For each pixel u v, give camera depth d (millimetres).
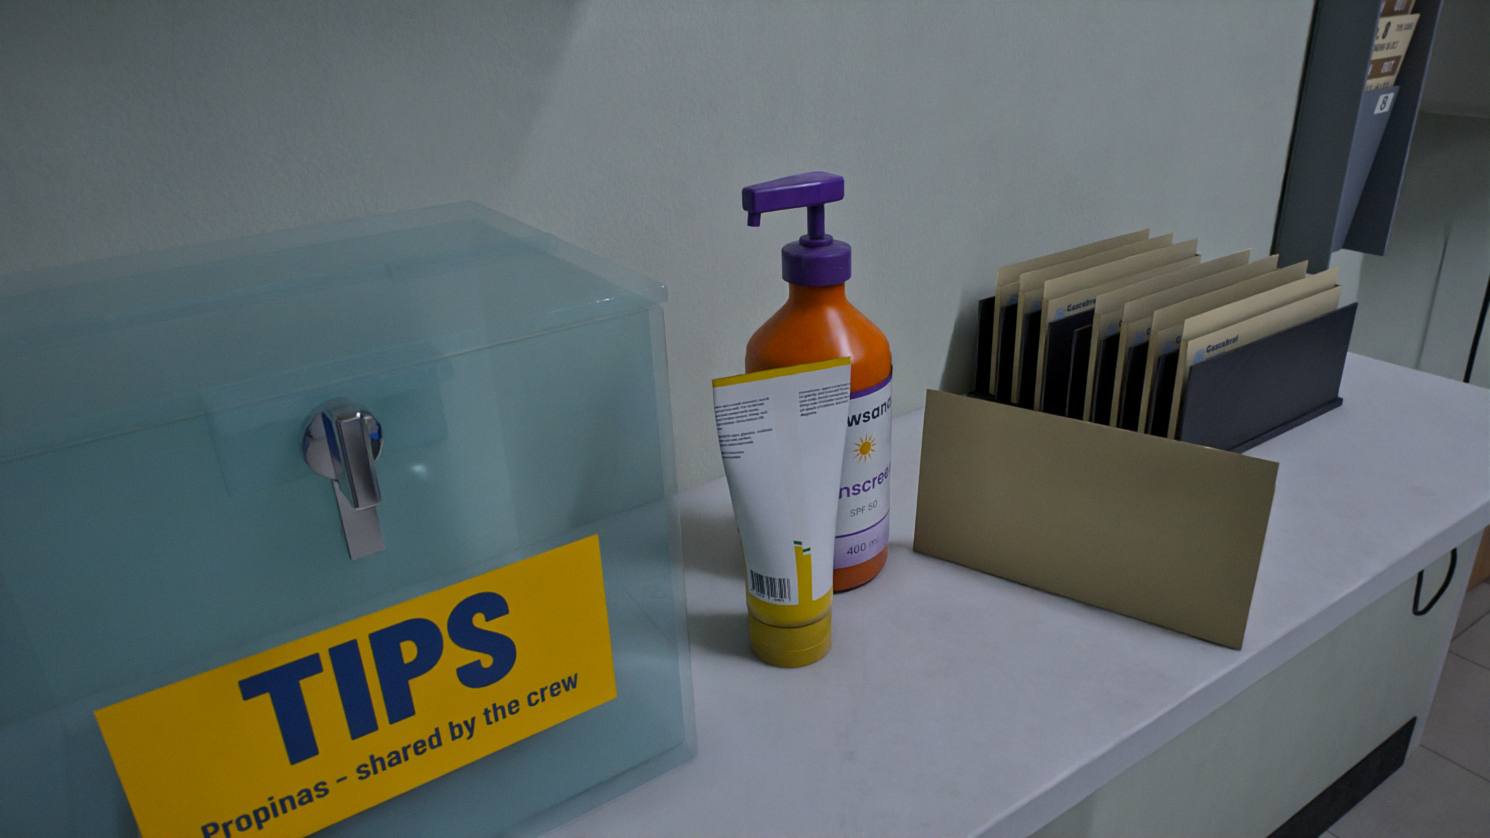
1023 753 409
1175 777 1192
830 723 430
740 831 379
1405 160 911
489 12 474
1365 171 933
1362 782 1589
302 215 457
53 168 400
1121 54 730
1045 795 393
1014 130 694
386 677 318
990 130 681
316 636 301
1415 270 1115
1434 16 863
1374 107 889
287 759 308
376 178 469
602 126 524
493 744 350
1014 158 703
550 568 340
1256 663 467
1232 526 449
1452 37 909
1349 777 1545
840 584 512
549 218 524
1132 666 456
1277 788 1396
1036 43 679
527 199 514
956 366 739
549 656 352
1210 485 450
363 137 460
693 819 385
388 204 476
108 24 395
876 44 605
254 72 428
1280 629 476
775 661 464
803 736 424
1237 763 1286
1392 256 1073
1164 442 457
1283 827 1450
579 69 507
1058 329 663
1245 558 450
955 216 689
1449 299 1191
